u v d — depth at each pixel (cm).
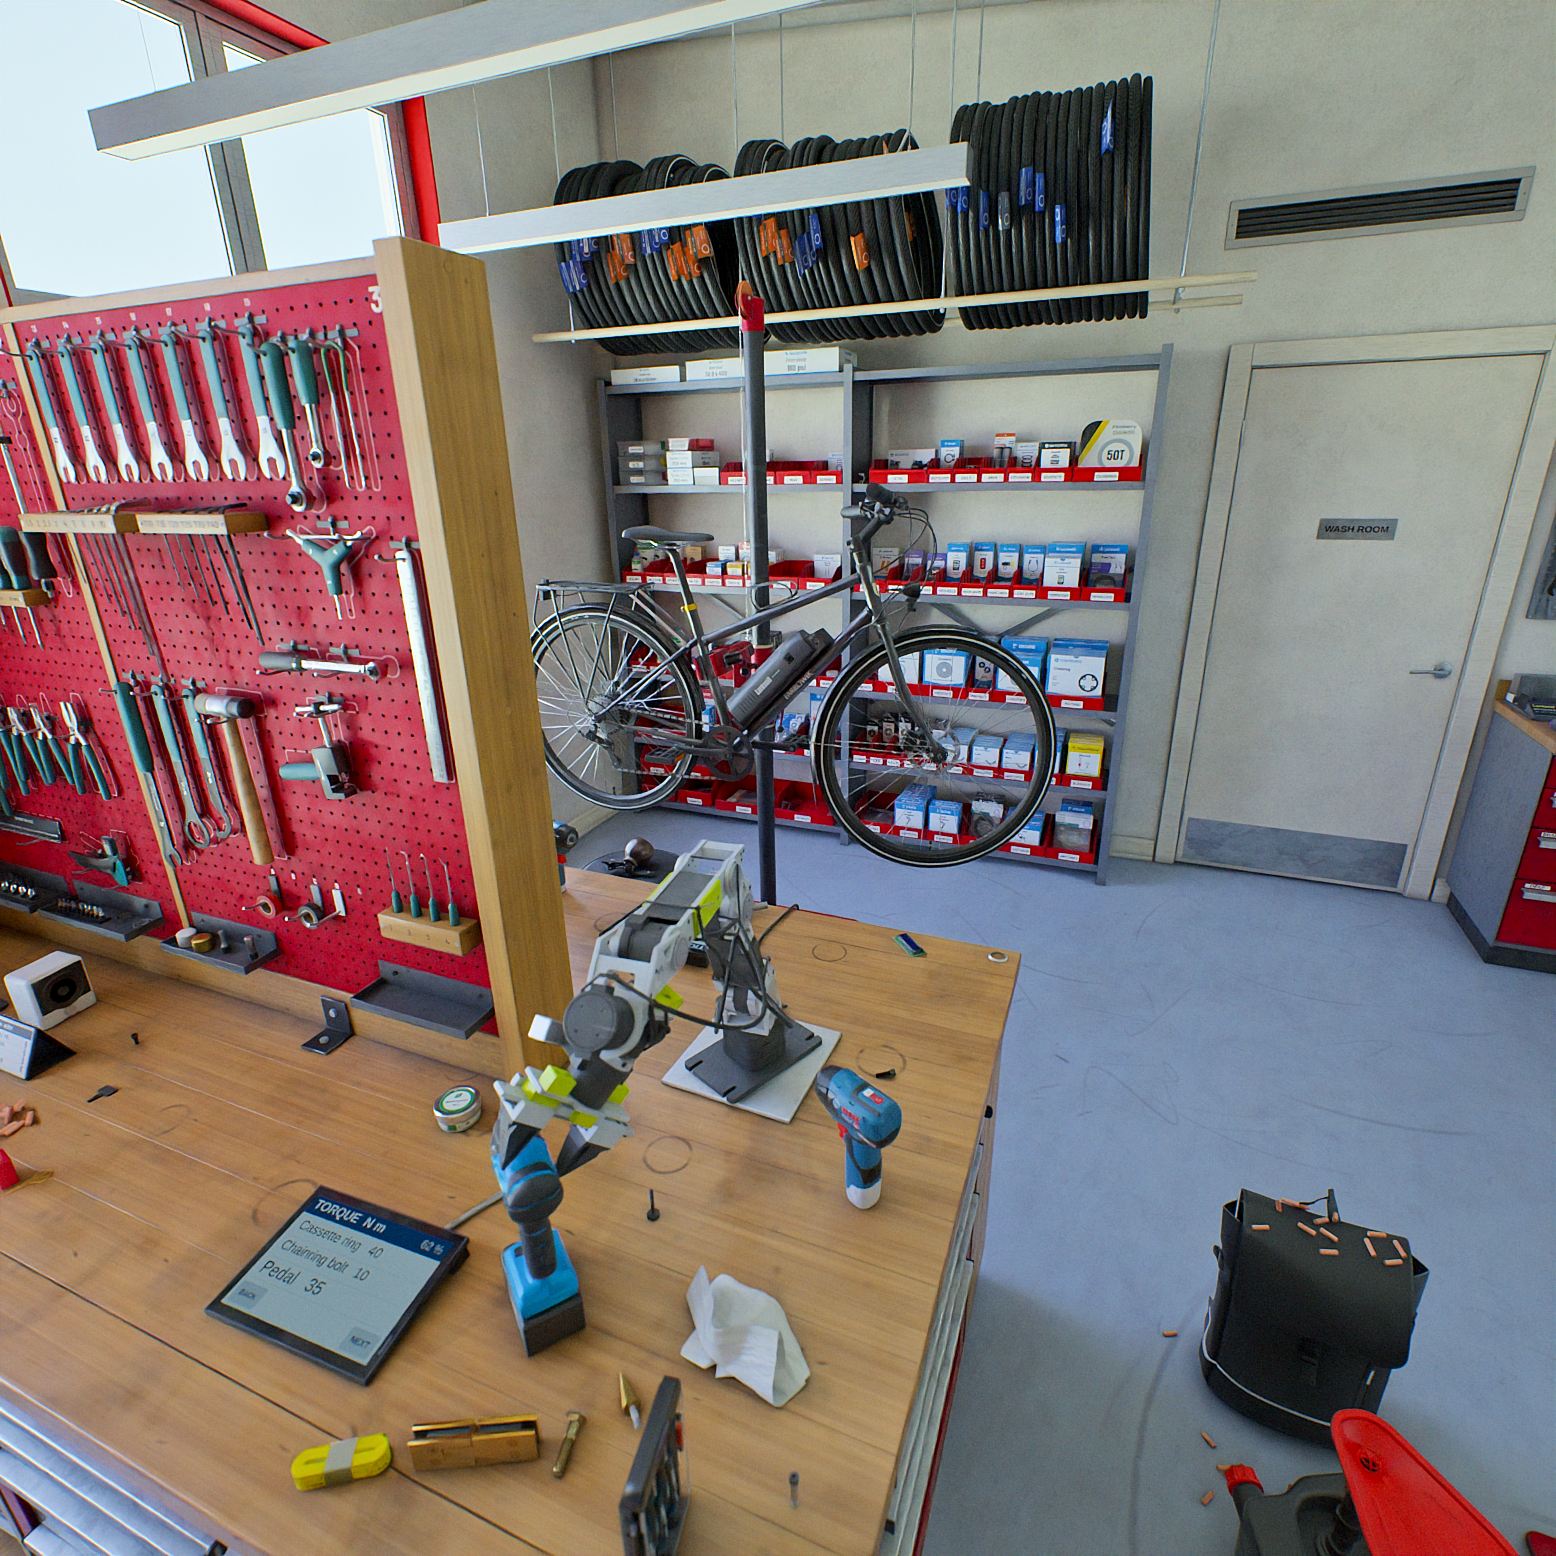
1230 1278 162.9
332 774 126.0
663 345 351.4
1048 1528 151.7
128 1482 94.0
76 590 140.7
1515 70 273.1
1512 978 306.2
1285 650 351.8
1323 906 357.1
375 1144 126.6
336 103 172.8
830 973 166.6
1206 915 351.9
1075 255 269.7
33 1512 120.9
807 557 418.0
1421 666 335.5
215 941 156.7
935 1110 131.0
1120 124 252.5
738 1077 136.2
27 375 127.7
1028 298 283.2
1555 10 265.7
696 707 264.6
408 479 107.0
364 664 117.1
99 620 140.5
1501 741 319.3
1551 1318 186.5
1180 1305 190.9
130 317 116.2
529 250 357.1
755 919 186.8
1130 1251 204.1
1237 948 328.0
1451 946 326.6
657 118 378.2
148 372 118.3
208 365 111.6
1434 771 345.5
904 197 327.0
